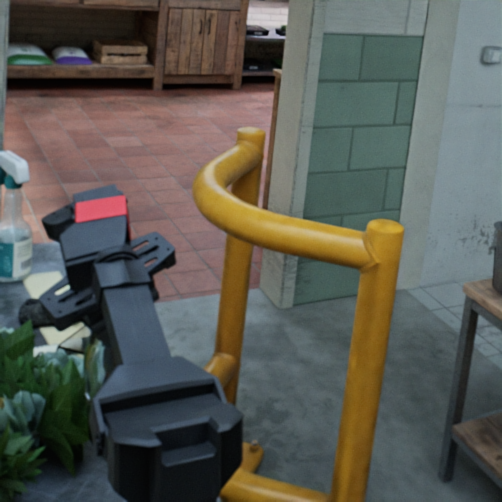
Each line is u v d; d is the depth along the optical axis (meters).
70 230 0.838
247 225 1.819
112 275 0.794
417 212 3.845
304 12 3.375
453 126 3.850
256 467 2.565
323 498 1.910
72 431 1.131
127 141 5.528
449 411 2.589
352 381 1.816
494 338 3.562
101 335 0.963
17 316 1.567
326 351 3.288
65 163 4.972
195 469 0.614
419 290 3.919
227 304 2.408
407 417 2.931
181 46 6.923
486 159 4.004
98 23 7.212
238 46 7.207
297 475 2.566
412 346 3.409
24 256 1.693
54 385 1.201
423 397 3.063
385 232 1.746
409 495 2.543
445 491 2.581
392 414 2.936
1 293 1.641
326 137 3.504
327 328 3.464
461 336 2.539
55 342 1.497
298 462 2.626
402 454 2.729
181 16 6.865
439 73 3.727
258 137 2.324
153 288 0.992
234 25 7.125
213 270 3.853
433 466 2.690
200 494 0.616
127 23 7.342
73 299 0.922
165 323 3.339
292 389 3.007
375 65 3.551
